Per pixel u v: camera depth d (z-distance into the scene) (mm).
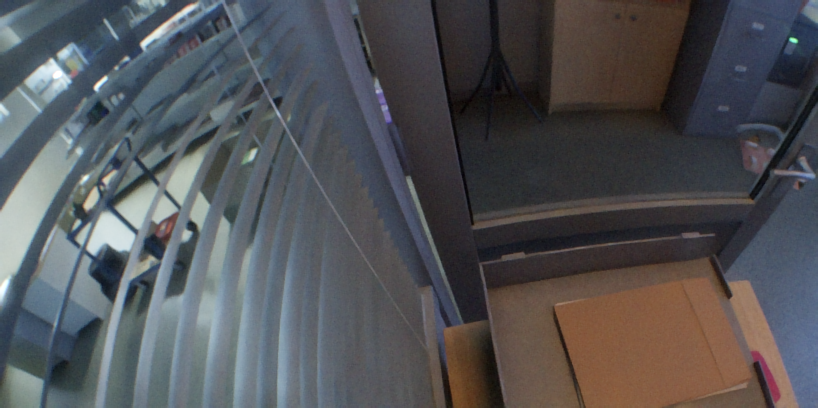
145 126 1612
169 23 1039
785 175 593
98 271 1299
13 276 694
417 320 575
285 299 216
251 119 158
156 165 2122
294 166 234
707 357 451
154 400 1433
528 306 479
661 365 446
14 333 823
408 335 499
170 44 1144
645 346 453
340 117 316
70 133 1091
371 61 2257
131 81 1242
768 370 582
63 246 1052
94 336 1541
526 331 468
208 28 1254
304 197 242
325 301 259
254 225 1782
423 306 617
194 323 112
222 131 125
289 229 202
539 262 450
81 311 1364
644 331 459
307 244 223
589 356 447
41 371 1301
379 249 418
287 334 204
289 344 202
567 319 461
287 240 199
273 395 166
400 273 506
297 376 194
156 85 1489
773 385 574
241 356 159
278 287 187
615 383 438
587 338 454
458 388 581
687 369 445
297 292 212
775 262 1776
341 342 270
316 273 240
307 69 213
